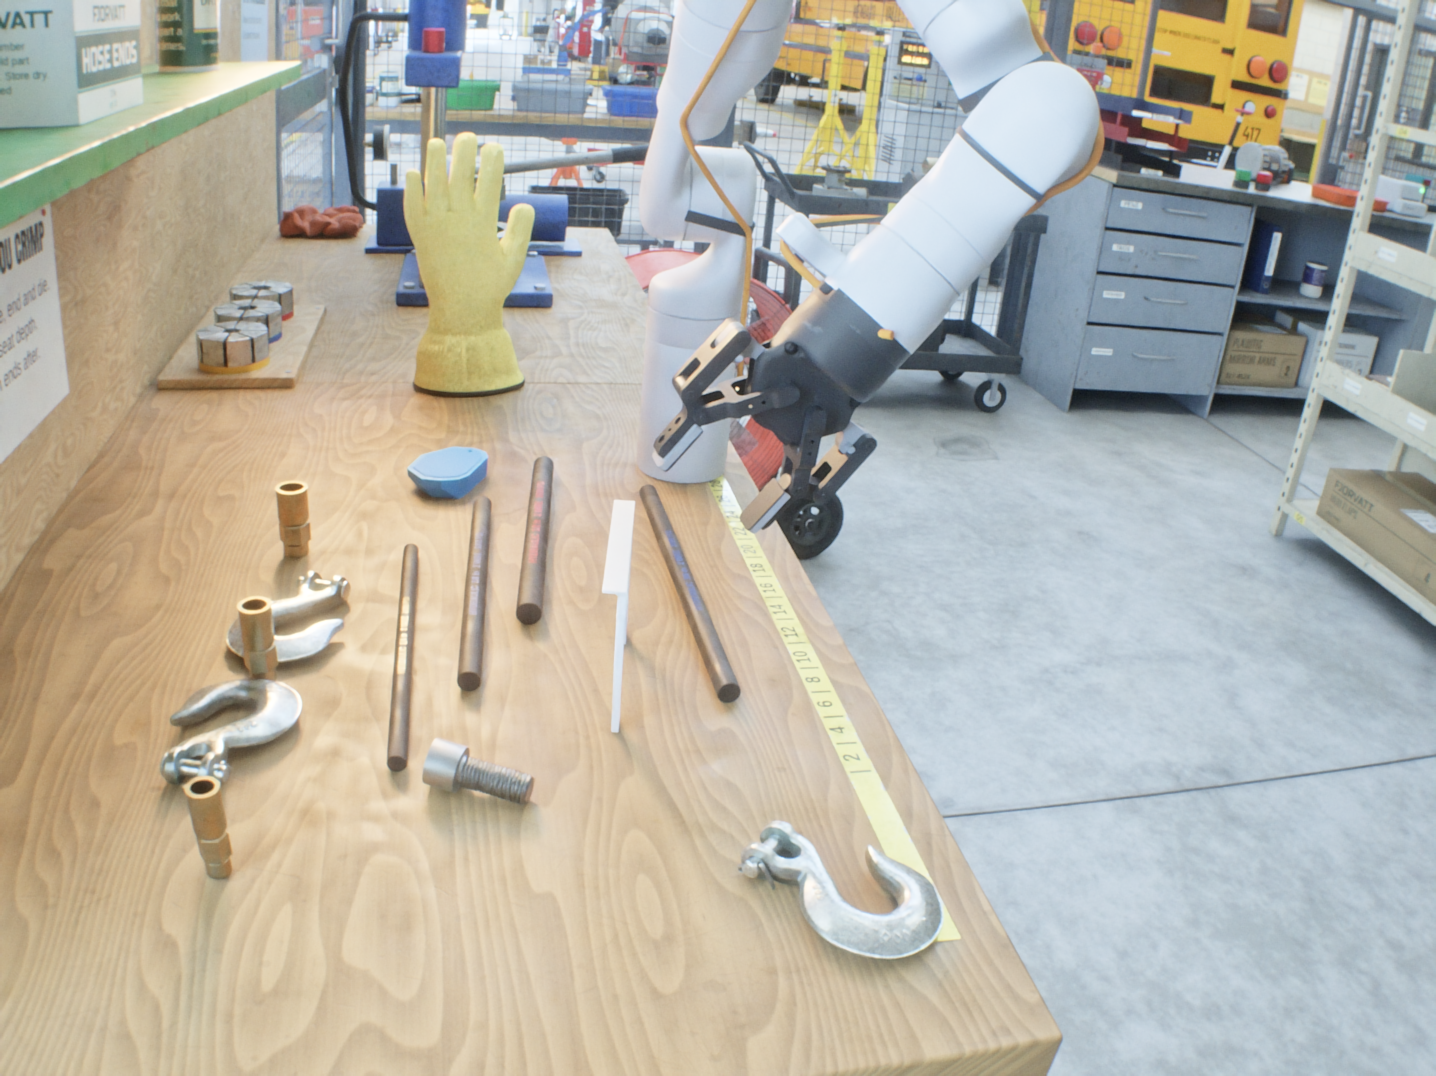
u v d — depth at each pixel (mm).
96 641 792
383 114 4770
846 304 698
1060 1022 1611
